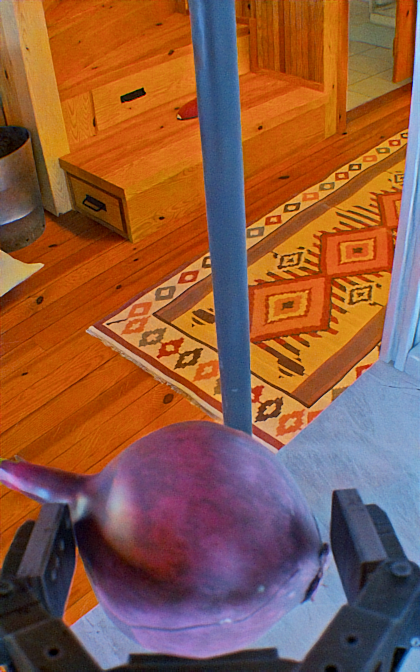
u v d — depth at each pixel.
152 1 2.590
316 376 1.631
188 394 1.625
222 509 0.157
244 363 0.348
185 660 0.117
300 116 2.442
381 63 3.403
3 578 0.141
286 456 0.557
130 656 0.119
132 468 0.171
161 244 2.129
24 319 1.897
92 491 0.182
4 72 2.052
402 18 2.875
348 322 1.772
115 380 1.681
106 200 2.119
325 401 1.566
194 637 0.158
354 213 2.181
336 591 0.458
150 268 2.033
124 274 2.021
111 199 2.090
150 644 0.165
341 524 0.167
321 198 2.267
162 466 0.166
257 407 1.569
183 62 2.430
